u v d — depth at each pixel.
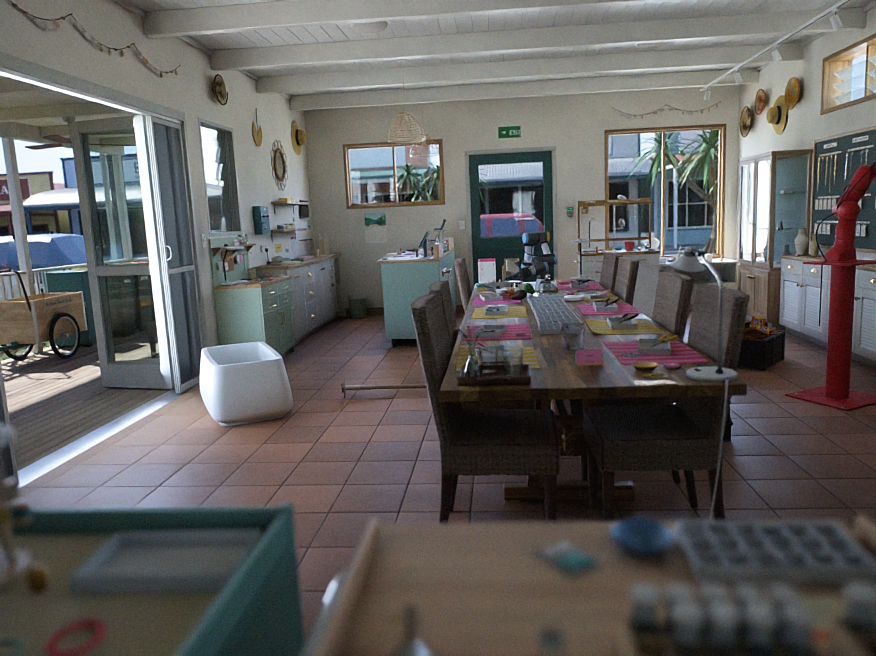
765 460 3.494
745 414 4.278
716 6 5.518
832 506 2.930
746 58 6.937
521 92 8.313
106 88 4.509
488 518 2.970
